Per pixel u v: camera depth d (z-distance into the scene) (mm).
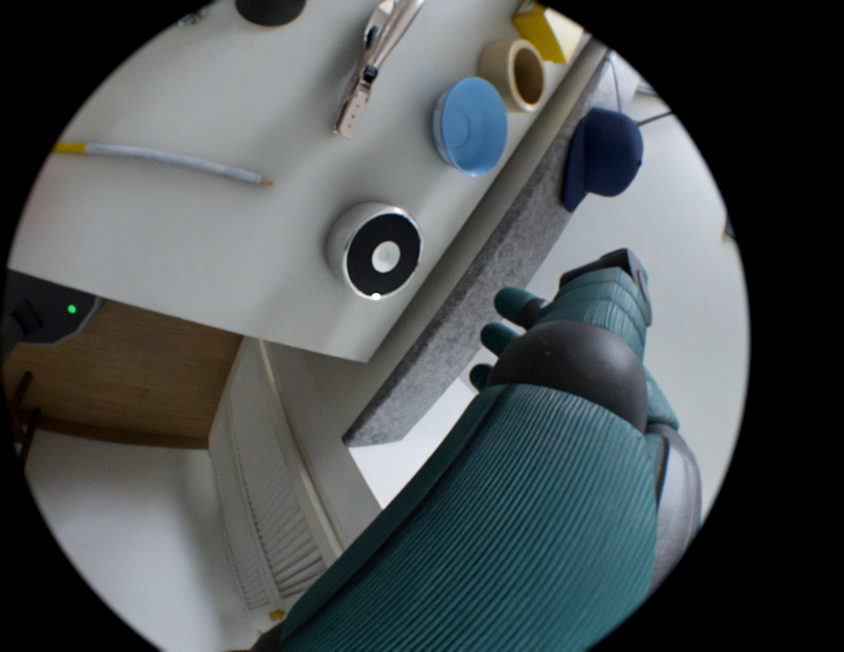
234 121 131
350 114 148
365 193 226
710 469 386
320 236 232
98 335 632
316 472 463
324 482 439
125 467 769
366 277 241
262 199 183
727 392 403
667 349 669
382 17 110
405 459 478
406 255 249
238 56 98
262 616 478
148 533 628
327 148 181
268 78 121
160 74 77
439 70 166
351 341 344
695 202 534
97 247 122
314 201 207
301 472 471
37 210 70
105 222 117
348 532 367
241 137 142
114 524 544
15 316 250
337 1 90
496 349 98
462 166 237
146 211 135
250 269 215
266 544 519
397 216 215
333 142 180
